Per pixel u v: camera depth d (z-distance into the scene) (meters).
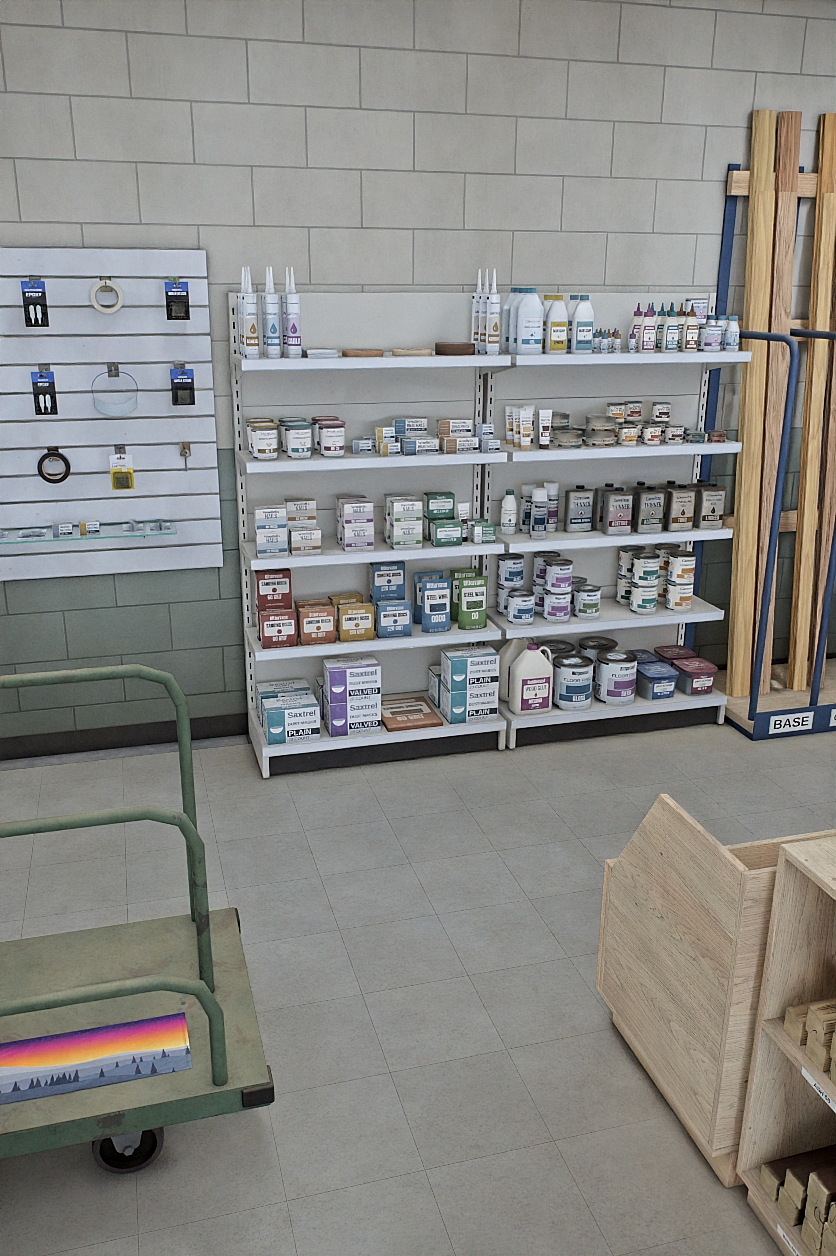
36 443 3.821
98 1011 2.372
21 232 3.611
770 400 4.402
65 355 3.754
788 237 4.260
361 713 4.072
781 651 5.057
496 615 4.387
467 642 4.521
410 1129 2.376
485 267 4.084
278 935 3.075
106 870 3.407
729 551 4.798
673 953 2.270
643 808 3.824
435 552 4.010
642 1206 2.181
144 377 3.850
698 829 2.128
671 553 4.420
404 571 4.139
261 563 3.837
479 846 3.563
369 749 4.127
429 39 3.770
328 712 4.064
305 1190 2.215
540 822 3.722
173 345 3.843
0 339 3.680
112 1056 2.233
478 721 4.224
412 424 4.014
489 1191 2.215
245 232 3.806
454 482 4.274
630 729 4.436
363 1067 2.562
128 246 3.716
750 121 4.188
